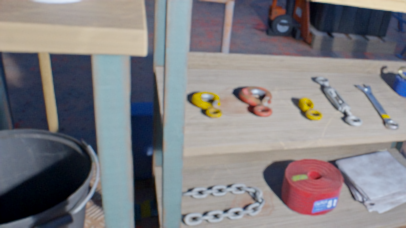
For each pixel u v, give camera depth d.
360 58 3.193
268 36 3.149
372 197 1.313
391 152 1.702
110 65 0.474
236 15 3.448
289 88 1.189
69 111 1.679
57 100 1.728
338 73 1.387
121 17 0.464
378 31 3.400
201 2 3.559
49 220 0.674
